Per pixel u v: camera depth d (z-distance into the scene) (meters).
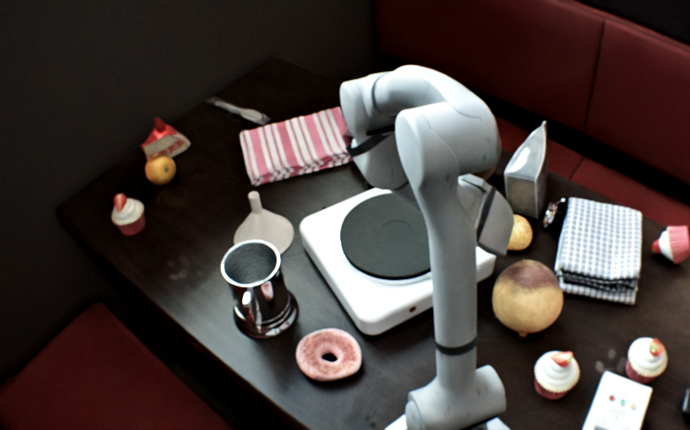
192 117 1.334
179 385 1.157
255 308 0.855
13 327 1.155
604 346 0.835
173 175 1.149
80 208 1.139
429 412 0.640
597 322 0.869
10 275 1.103
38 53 0.959
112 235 1.076
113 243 1.061
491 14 1.469
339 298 0.920
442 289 0.556
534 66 1.481
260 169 1.156
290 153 1.194
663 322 0.851
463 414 0.640
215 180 1.168
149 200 1.140
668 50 1.178
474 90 1.756
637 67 1.263
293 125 1.253
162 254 1.034
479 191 0.792
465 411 0.640
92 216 1.119
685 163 1.315
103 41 1.076
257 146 1.210
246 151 1.200
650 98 1.287
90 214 1.123
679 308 0.866
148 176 1.136
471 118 0.465
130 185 1.178
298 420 0.794
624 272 0.849
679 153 1.312
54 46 0.983
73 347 1.218
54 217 1.156
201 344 0.895
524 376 0.816
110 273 1.364
